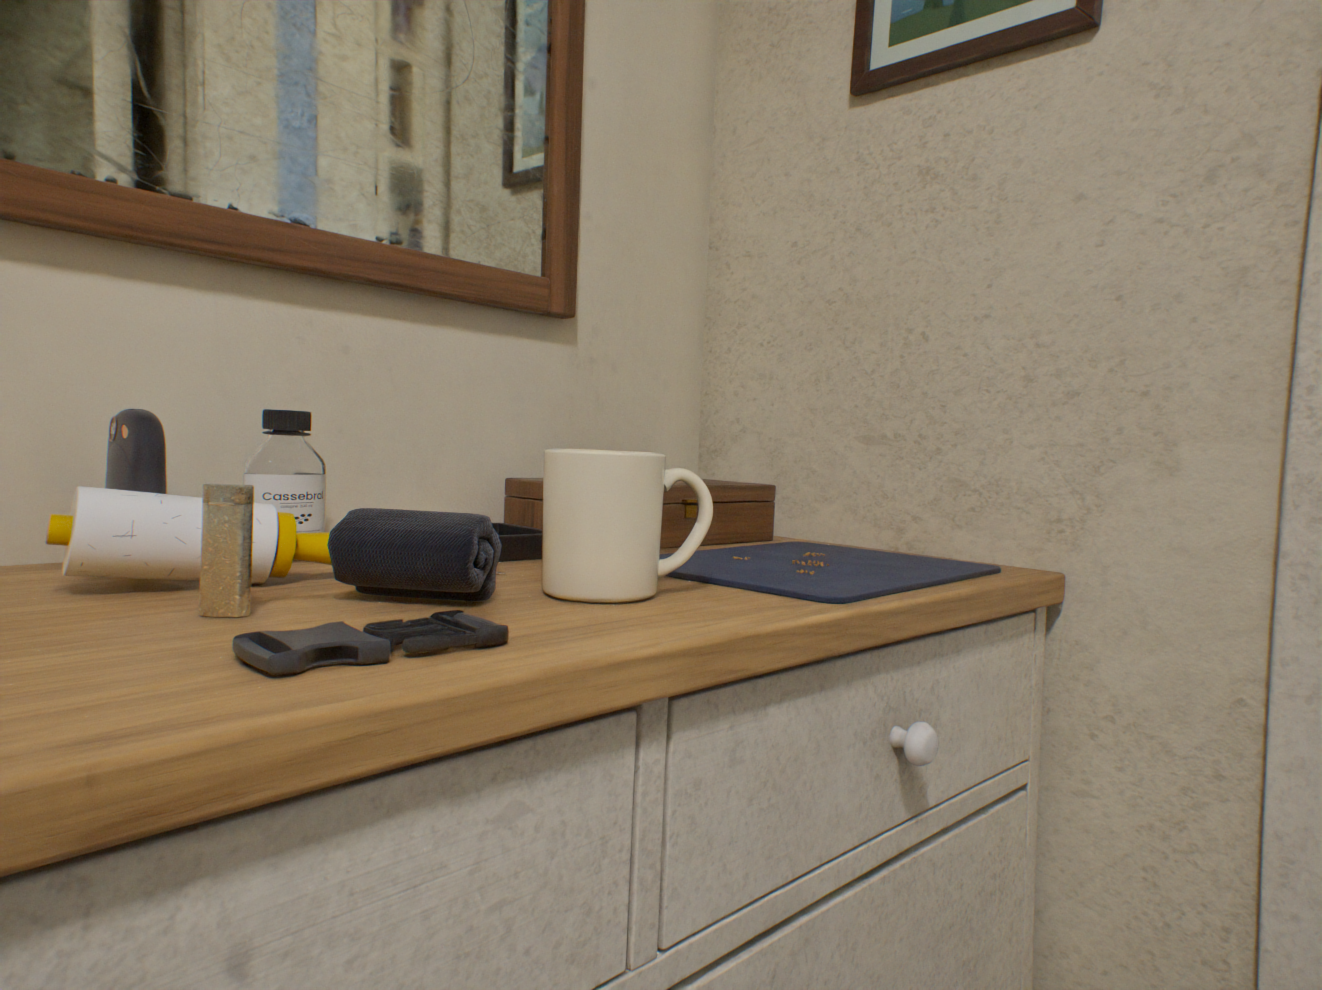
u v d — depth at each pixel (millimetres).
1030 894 853
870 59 974
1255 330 749
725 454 1120
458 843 396
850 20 999
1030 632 825
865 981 650
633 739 469
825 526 1022
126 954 308
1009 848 816
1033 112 867
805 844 588
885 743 654
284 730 324
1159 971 804
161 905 314
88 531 527
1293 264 733
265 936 340
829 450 1017
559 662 419
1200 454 774
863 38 971
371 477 833
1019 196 874
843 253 1004
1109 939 830
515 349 937
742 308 1101
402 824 376
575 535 567
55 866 294
